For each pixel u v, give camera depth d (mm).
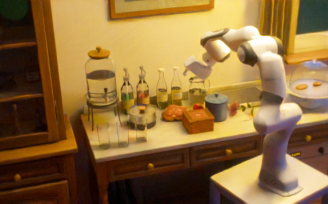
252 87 3149
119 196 3139
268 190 2335
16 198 2566
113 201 2992
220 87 3117
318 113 2877
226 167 3343
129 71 2928
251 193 2316
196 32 2951
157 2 2799
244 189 2346
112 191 2908
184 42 2955
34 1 2266
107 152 2530
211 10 2922
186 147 2627
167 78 3019
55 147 2548
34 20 2300
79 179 3129
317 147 2947
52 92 2469
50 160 2544
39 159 2537
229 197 2358
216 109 2762
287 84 2989
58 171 2591
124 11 2765
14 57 2671
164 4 2816
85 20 2728
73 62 2806
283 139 2285
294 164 2534
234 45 2391
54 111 2513
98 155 2505
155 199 3324
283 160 2326
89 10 2712
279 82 2191
